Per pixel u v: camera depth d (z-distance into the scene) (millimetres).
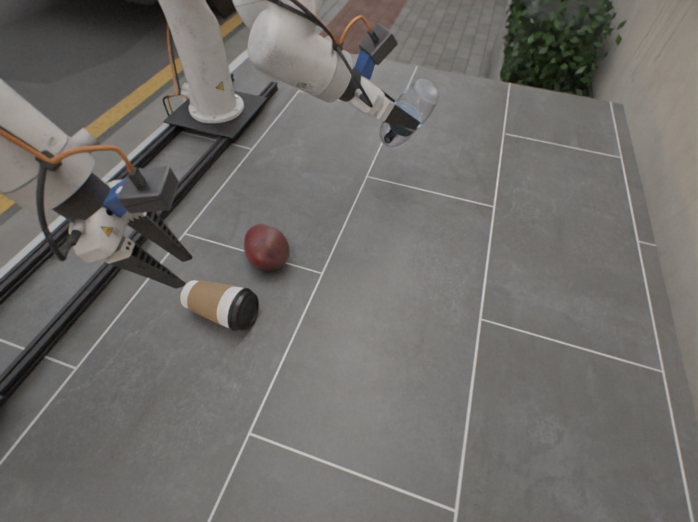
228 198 748
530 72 1521
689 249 784
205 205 734
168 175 368
